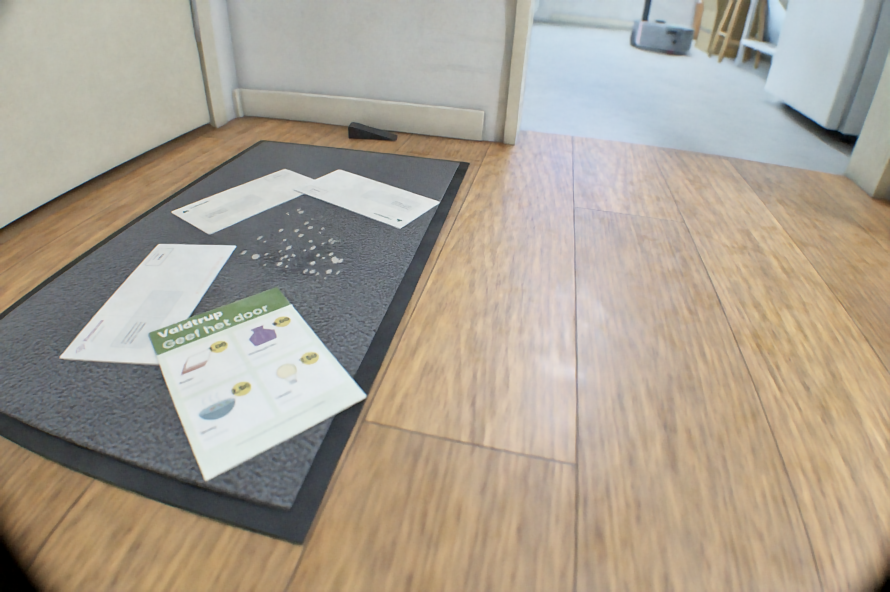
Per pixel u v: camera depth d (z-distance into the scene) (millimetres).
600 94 1619
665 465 388
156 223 682
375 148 1024
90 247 630
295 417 402
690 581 304
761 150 1192
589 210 811
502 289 598
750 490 367
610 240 723
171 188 806
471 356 492
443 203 798
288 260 615
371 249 649
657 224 779
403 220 722
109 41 770
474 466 382
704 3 3146
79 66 721
